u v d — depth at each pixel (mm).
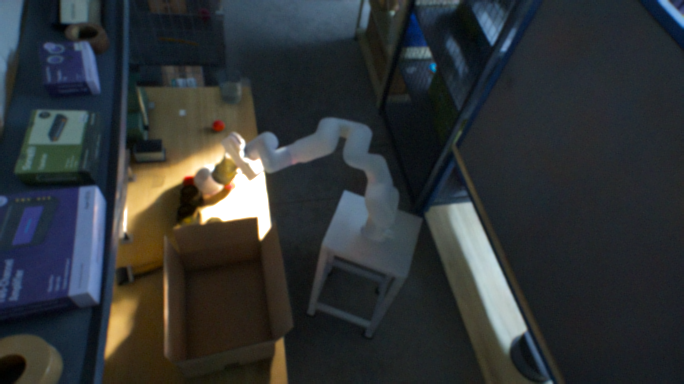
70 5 1764
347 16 4399
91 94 1561
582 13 1576
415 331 2734
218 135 2209
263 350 1566
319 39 4145
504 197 2079
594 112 1549
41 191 1250
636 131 1410
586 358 1712
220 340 1674
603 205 1548
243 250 1773
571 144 1656
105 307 1180
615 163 1488
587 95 1572
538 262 1897
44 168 1317
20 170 1304
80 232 1201
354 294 2803
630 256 1474
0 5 1579
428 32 2809
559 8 1673
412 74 2996
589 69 1558
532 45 1817
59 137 1381
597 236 1586
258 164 1823
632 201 1444
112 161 1431
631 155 1432
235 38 3966
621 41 1441
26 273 1129
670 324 1384
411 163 3324
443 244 2887
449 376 2624
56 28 1689
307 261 2879
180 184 2022
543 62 1763
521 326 2660
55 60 1543
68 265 1151
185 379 1596
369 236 1962
